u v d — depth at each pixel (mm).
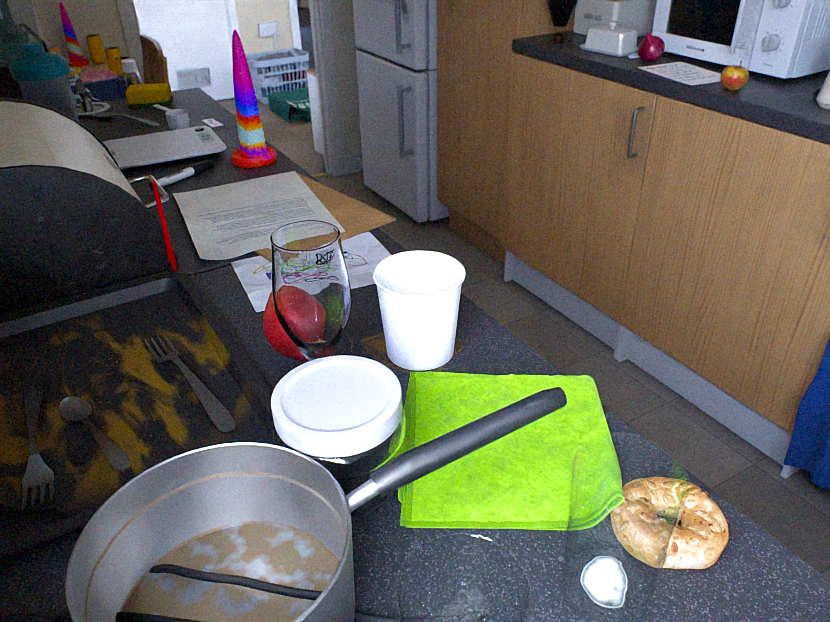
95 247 877
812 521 1686
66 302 839
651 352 2153
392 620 488
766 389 1750
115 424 673
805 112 1494
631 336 2208
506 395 693
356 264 947
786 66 1664
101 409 692
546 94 2148
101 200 855
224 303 868
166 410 689
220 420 667
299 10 8262
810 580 516
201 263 959
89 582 454
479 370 741
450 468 609
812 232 1523
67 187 827
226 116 1549
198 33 4688
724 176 1677
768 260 1638
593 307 2334
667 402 2071
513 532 559
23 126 950
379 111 3083
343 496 475
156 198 880
